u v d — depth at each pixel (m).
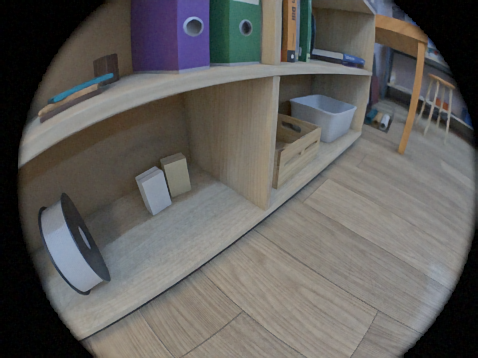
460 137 1.677
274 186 0.591
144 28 0.270
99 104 0.158
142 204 0.533
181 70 0.236
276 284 0.443
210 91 0.472
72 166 0.392
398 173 0.822
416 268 0.421
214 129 0.528
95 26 0.266
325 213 0.627
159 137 0.573
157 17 0.221
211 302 0.403
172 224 0.481
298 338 0.330
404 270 0.427
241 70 0.273
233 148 0.506
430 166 0.901
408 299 0.351
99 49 0.313
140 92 0.187
